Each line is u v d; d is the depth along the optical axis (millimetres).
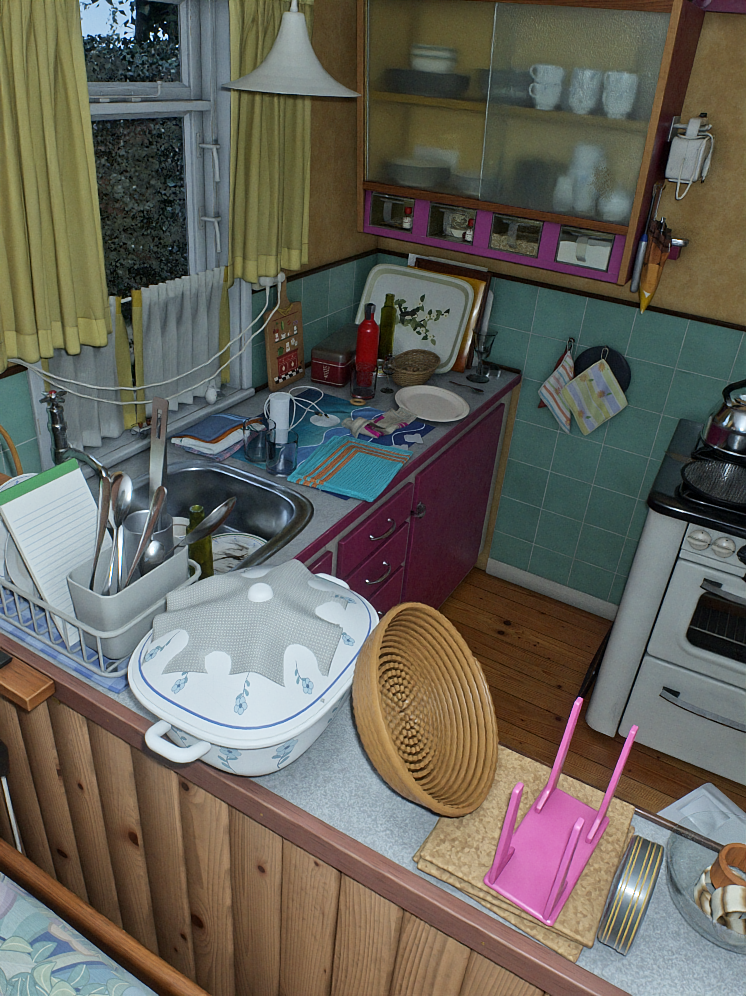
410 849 678
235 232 1868
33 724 926
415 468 1945
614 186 1874
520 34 1801
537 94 1853
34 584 875
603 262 1996
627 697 2134
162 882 924
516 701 2349
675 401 2300
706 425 2049
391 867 654
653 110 1735
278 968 868
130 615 809
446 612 2702
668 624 1946
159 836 874
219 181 1878
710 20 1871
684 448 2085
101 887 1037
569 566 2729
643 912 564
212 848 819
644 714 2099
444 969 688
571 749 2198
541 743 2210
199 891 882
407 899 646
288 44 1356
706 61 1912
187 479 1815
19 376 1505
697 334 2189
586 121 1828
